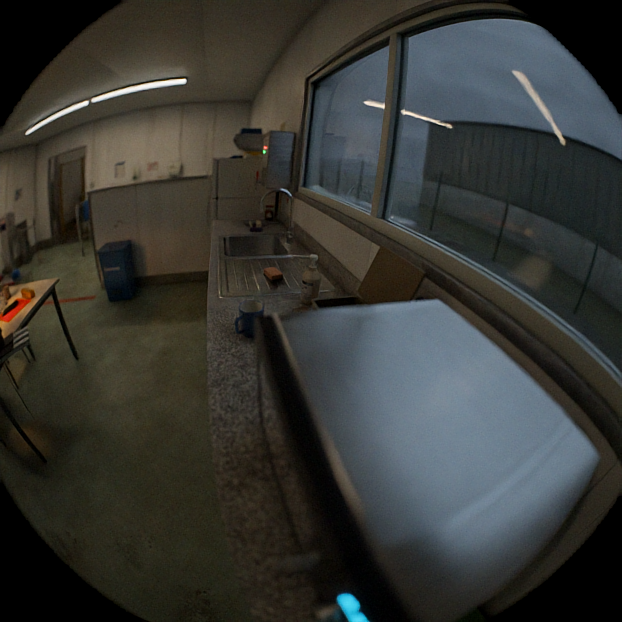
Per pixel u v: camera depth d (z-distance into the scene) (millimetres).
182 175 4841
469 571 110
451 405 293
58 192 4557
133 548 668
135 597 356
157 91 2910
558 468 182
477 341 422
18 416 944
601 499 133
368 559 141
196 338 2228
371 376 334
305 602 231
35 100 816
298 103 1692
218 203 2283
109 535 665
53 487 703
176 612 392
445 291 666
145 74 2025
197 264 3109
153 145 4276
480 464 215
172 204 2663
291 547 333
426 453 234
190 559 739
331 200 1363
